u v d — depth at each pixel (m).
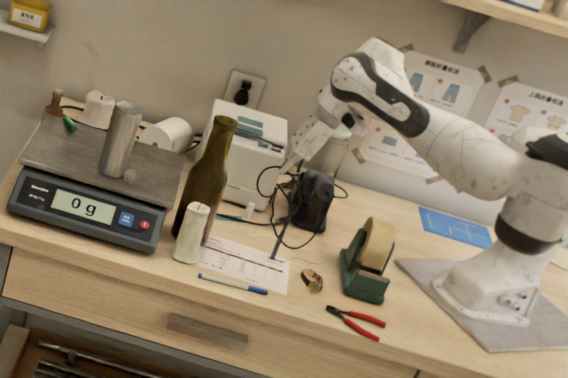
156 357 2.827
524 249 1.644
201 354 1.937
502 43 2.264
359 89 1.805
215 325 1.900
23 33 2.292
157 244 1.928
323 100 1.980
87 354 2.658
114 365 2.656
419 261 2.150
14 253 1.889
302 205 2.229
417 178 2.451
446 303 2.004
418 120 1.705
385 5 2.262
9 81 2.488
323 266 2.031
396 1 2.254
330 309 1.865
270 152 2.103
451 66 2.305
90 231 1.855
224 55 2.374
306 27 2.312
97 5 2.361
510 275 1.976
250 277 1.909
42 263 1.890
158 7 2.341
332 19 2.295
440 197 2.466
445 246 2.280
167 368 2.670
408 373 1.887
